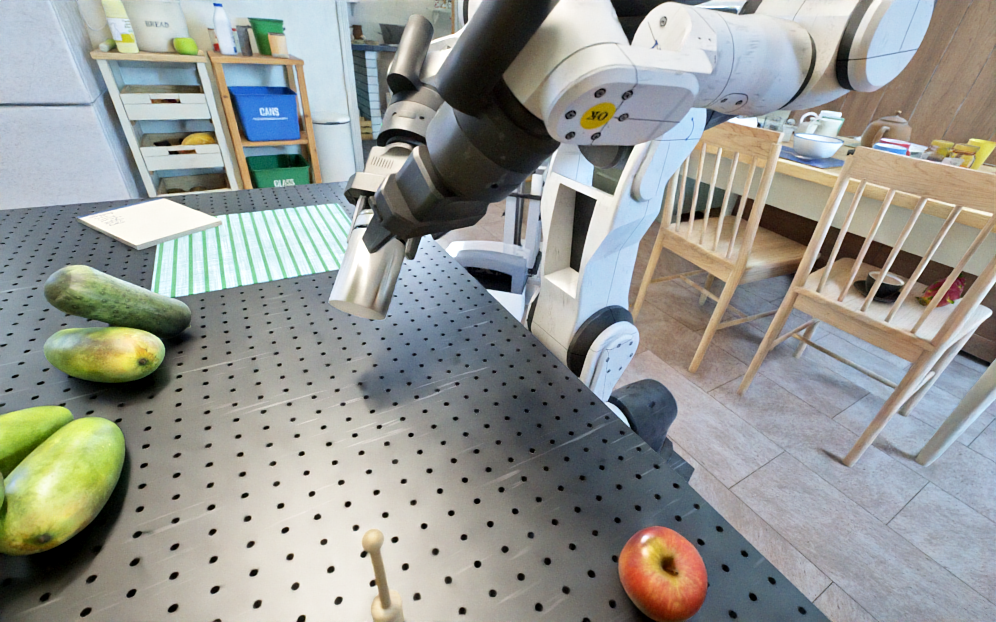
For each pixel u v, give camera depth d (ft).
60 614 0.997
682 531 1.272
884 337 4.095
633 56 0.845
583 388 1.760
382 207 1.260
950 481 4.460
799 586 3.476
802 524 3.936
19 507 1.010
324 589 1.078
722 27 1.012
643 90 0.878
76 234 2.585
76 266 1.509
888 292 4.338
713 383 5.502
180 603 1.032
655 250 5.942
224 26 7.303
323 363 1.778
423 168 1.188
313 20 8.670
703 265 5.332
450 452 1.451
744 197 4.580
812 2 1.165
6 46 5.528
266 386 1.647
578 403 1.686
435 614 1.049
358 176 1.704
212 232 2.727
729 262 4.970
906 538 3.890
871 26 1.057
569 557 1.186
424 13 15.724
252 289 2.211
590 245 2.047
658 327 6.497
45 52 5.718
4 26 5.443
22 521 0.999
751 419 5.012
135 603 1.025
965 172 3.249
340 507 1.261
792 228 7.957
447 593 1.090
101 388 1.582
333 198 3.397
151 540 1.148
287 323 1.990
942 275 6.374
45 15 5.566
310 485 1.314
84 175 6.500
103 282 1.535
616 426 1.600
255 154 9.285
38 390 1.553
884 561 3.697
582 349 2.330
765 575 1.182
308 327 1.976
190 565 1.103
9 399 1.510
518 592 1.103
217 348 1.811
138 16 6.751
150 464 1.336
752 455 4.567
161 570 1.089
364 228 1.579
